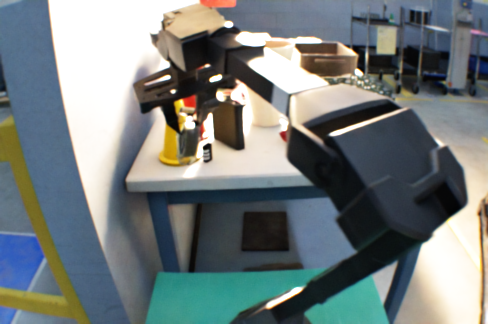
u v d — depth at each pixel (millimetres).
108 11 629
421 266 1537
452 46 3640
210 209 1652
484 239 1477
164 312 606
